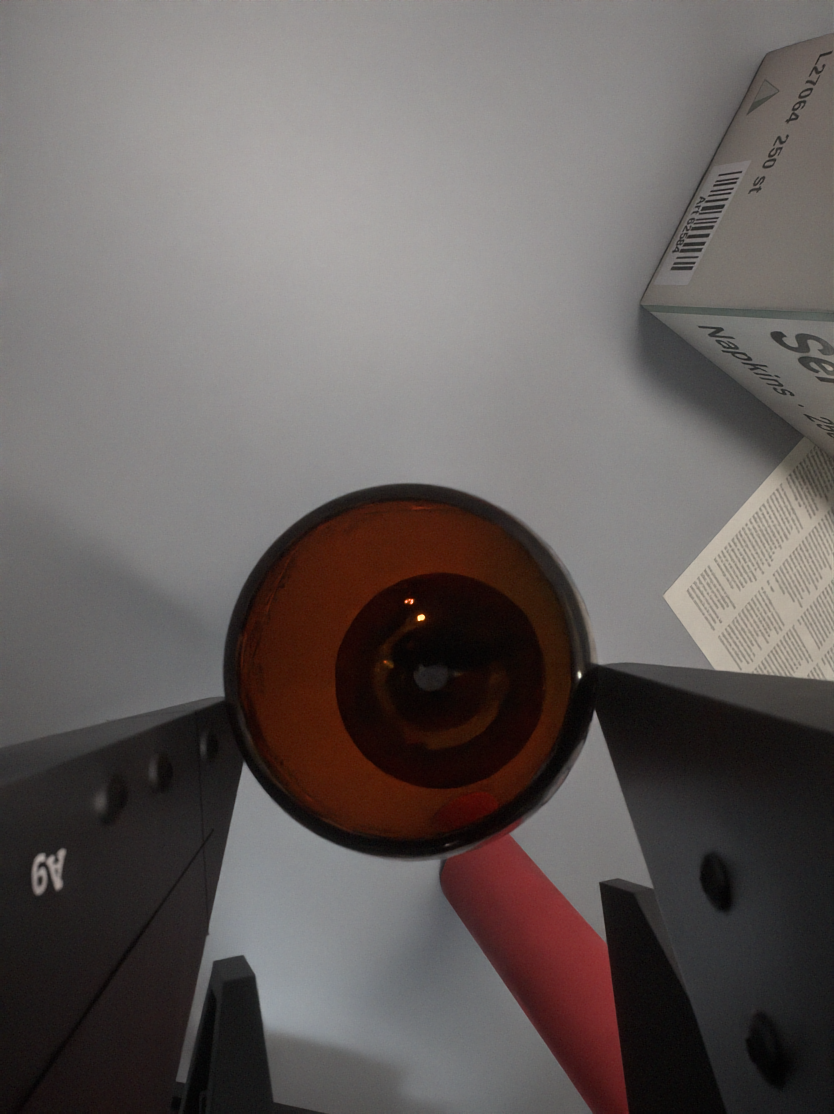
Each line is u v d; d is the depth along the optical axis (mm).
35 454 272
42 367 264
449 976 467
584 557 406
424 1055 482
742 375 396
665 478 413
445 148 302
